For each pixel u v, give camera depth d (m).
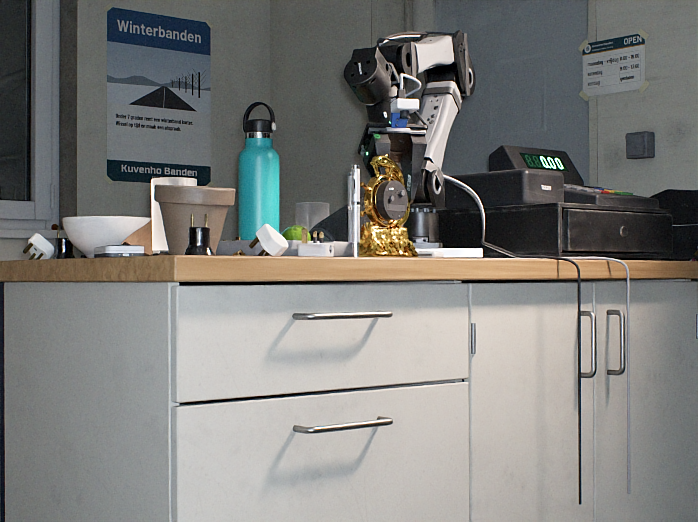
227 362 1.591
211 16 4.239
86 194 3.904
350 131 4.050
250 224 2.062
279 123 4.361
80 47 3.896
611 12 3.208
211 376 1.574
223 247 1.737
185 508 1.544
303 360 1.677
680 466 2.281
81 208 3.892
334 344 1.714
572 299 2.071
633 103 3.151
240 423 1.604
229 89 4.286
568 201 2.269
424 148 1.870
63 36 3.967
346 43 4.069
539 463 2.008
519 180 2.201
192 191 1.612
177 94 4.139
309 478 1.681
